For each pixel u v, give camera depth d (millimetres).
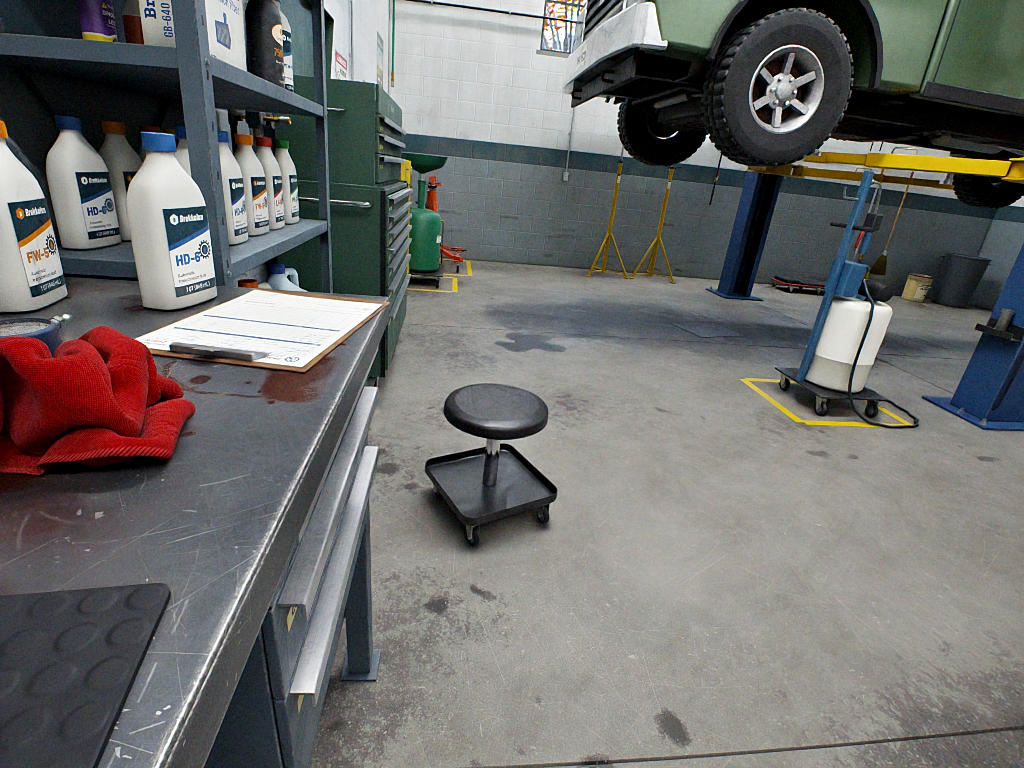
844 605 1470
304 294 824
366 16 4090
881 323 2638
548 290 5169
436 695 1110
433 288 4771
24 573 260
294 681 488
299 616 504
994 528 1908
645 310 4756
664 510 1836
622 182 6244
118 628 233
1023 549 1796
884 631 1388
